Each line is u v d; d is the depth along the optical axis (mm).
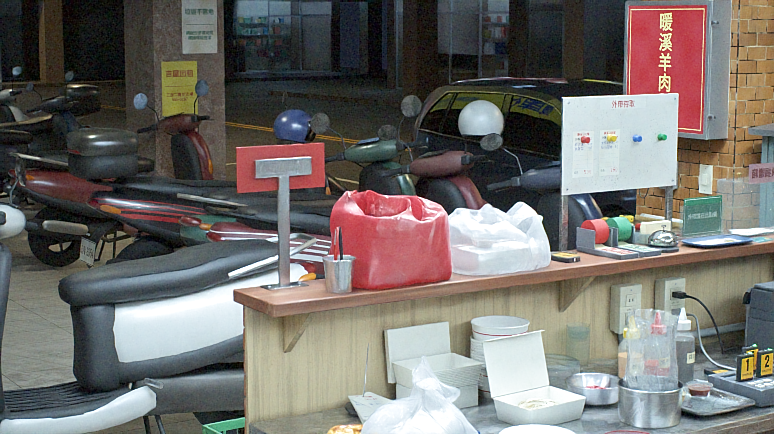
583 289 3430
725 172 5590
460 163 7011
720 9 5458
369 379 3205
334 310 3131
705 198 3753
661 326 3301
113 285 5209
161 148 10616
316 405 3135
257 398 3048
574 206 6512
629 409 3018
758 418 3094
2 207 4983
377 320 3198
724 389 3246
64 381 6645
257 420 3055
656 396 2986
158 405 5350
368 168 7906
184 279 5315
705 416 3080
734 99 5518
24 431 5048
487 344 3082
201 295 5383
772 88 5617
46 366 6935
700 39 5487
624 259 3405
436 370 3247
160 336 5290
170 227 7915
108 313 5244
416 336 3229
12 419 5042
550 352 3498
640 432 2971
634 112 3592
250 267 5450
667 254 3484
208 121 10806
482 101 6921
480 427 3013
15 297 8678
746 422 3074
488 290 3365
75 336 5325
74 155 7722
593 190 3546
